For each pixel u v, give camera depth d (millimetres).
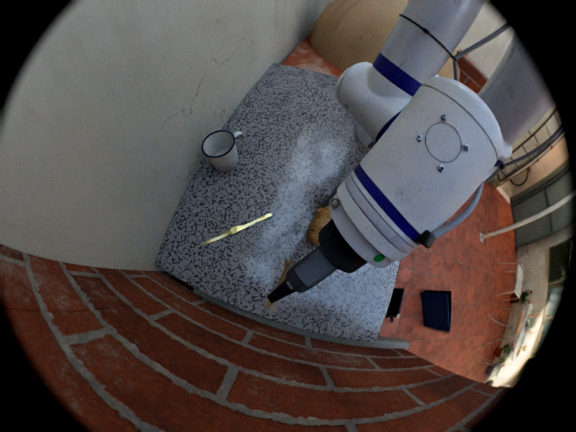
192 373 120
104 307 132
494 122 51
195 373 122
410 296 1117
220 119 494
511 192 1504
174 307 262
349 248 160
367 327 350
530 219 479
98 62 96
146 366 93
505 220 1319
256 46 464
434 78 82
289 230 424
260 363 194
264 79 602
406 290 1135
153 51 175
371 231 128
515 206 1270
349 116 544
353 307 367
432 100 85
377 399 121
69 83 71
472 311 989
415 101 101
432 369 180
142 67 176
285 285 221
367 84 206
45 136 69
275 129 515
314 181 463
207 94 381
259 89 580
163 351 132
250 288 382
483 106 53
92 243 195
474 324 926
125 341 107
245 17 319
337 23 527
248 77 530
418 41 104
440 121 82
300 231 423
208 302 377
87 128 137
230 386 123
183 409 65
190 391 92
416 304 1092
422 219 106
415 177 101
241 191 452
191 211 434
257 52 492
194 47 252
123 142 216
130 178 260
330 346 326
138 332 137
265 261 401
